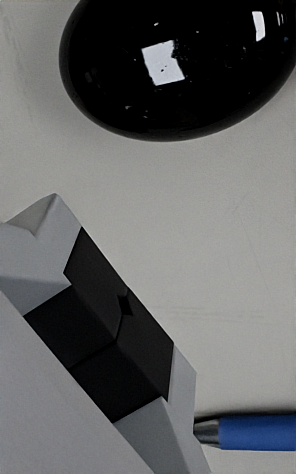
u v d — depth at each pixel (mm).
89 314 102
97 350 103
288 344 281
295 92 266
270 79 245
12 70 287
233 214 278
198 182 279
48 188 292
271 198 274
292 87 266
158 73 244
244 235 278
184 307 288
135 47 243
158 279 288
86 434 63
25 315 102
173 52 241
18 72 287
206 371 290
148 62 243
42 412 59
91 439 63
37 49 284
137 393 105
